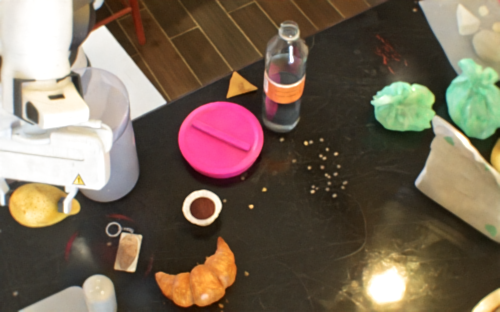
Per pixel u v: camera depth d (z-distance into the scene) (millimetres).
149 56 2383
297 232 1033
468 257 1010
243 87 1178
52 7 694
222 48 2405
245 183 1079
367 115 1151
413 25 1267
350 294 979
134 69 1427
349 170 1093
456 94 1106
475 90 1063
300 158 1104
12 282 982
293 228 1037
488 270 998
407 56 1224
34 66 712
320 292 981
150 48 2404
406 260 1008
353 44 1237
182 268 1000
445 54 1229
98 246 1017
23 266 996
